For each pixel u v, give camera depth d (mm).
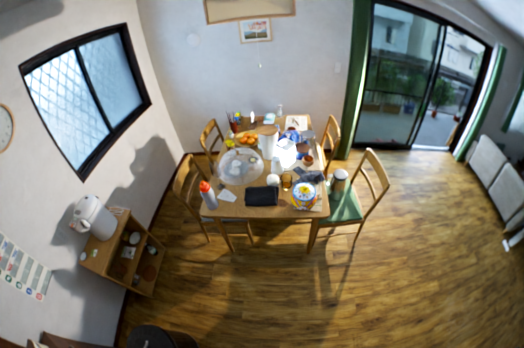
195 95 2023
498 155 1247
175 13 1328
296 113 2142
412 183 1984
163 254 1568
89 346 566
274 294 1343
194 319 1197
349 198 1421
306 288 1354
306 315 1195
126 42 1283
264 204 1117
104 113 1241
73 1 486
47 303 451
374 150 2476
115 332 952
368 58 1639
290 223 1808
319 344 1014
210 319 1204
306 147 1367
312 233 1279
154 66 1734
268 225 1812
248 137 1597
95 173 1120
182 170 1336
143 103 1783
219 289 1391
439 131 2788
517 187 901
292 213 1078
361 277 1346
